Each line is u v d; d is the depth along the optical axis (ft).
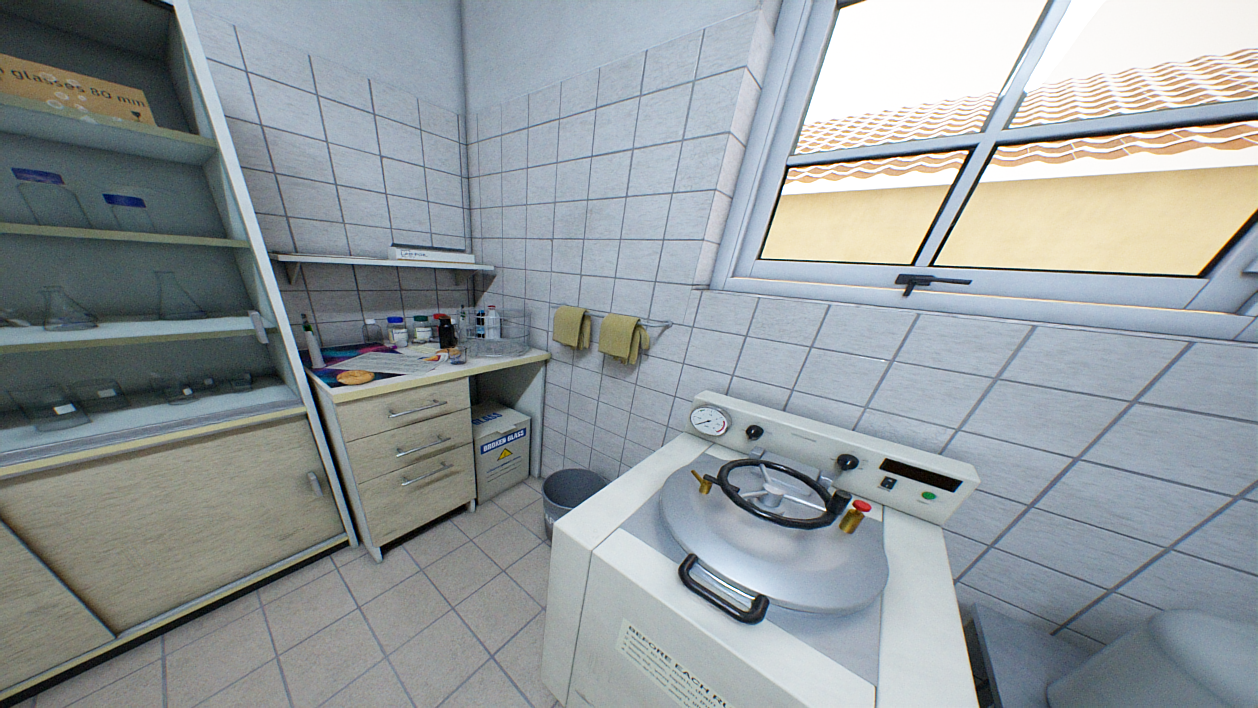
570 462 5.015
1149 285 1.892
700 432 3.011
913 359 2.252
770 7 2.359
